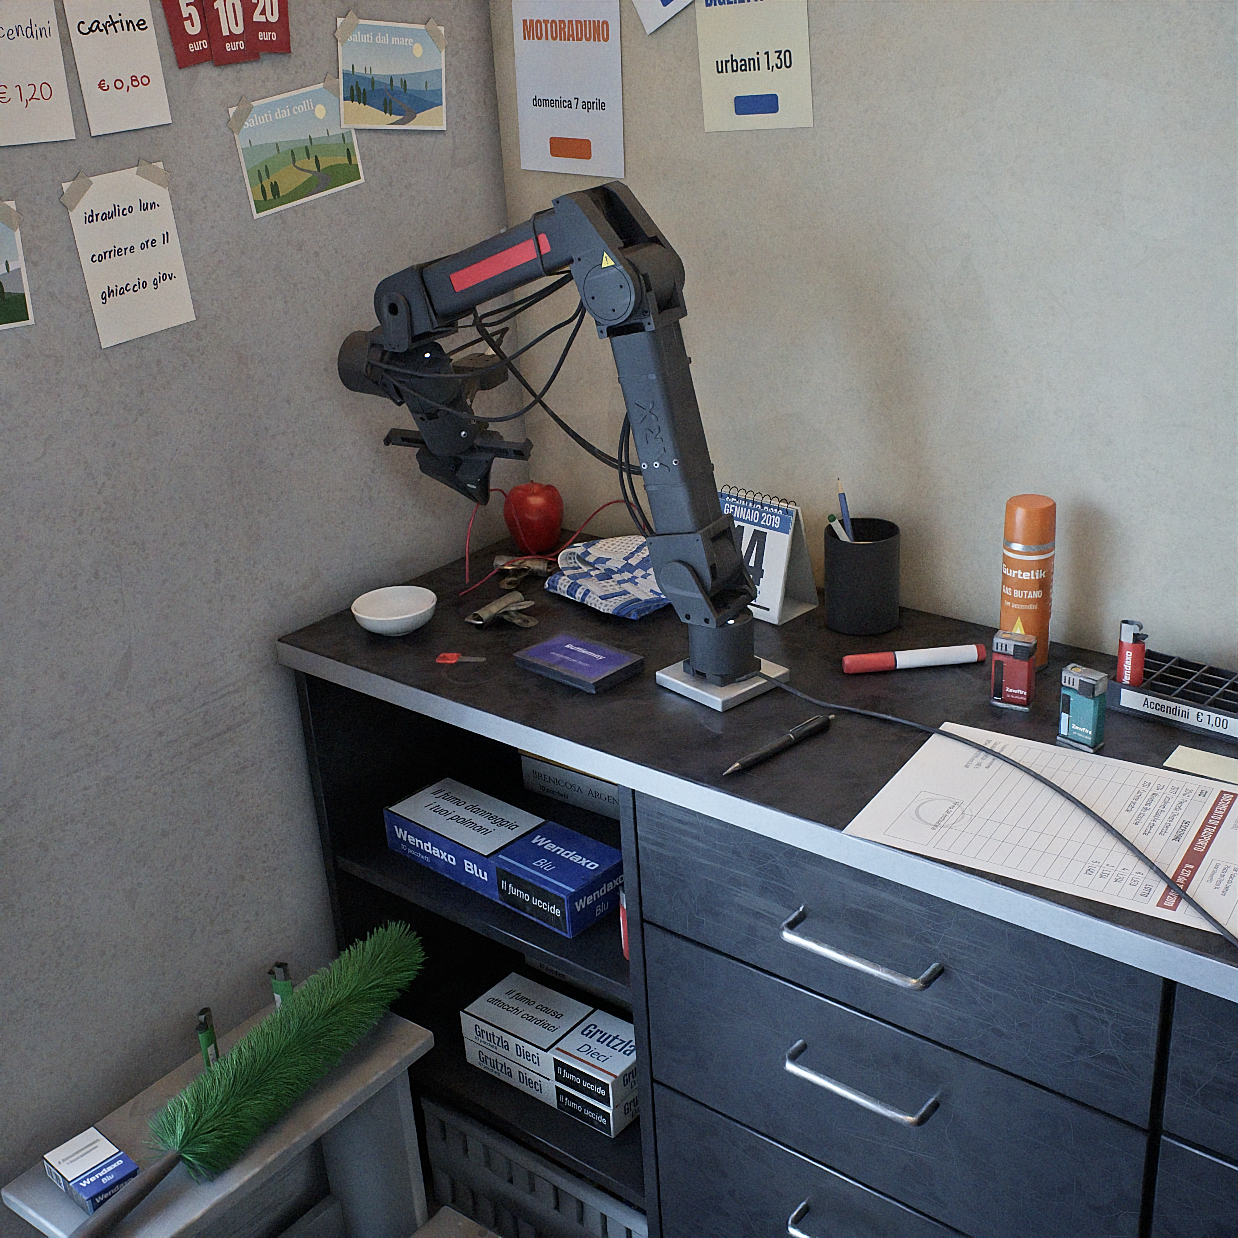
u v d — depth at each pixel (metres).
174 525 1.493
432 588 1.714
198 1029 1.539
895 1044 1.254
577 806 1.782
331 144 1.543
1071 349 1.377
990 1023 1.181
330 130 1.538
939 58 1.362
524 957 1.953
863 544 1.486
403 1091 1.633
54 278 1.341
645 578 1.640
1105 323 1.348
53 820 1.456
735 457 1.666
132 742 1.507
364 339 1.518
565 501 1.857
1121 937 1.057
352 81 1.545
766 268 1.556
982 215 1.387
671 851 1.348
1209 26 1.211
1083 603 1.456
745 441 1.649
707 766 1.299
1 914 1.433
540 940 1.542
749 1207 1.450
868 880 1.211
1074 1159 1.174
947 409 1.478
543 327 1.782
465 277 1.404
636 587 1.632
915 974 1.213
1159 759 1.264
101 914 1.521
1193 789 1.217
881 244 1.463
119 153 1.365
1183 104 1.243
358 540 1.684
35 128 1.298
